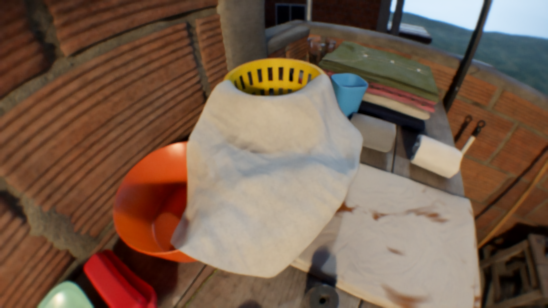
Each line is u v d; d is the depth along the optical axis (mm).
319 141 259
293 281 203
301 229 185
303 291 194
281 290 195
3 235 84
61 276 152
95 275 143
